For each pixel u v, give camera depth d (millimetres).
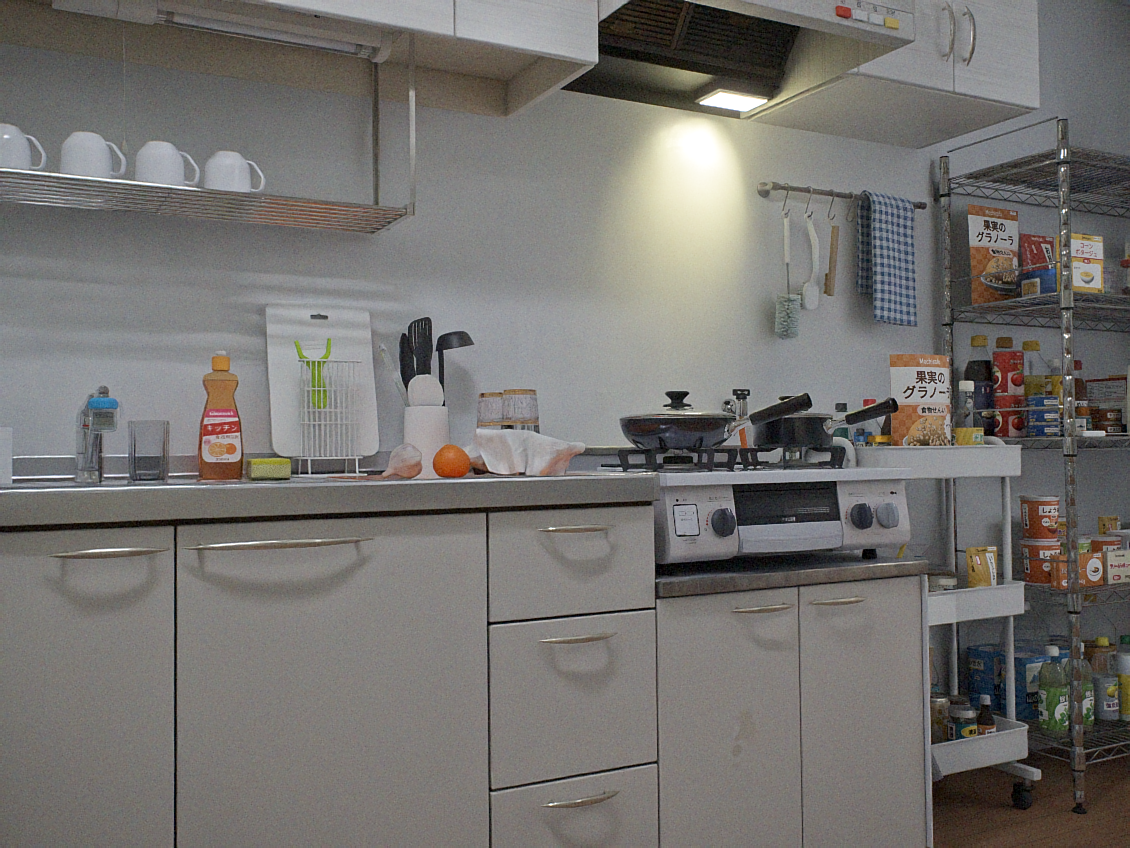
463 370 2198
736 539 1864
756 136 2573
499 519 1641
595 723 1709
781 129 2610
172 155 1748
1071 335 2491
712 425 1920
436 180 2183
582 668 1701
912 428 2354
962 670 2845
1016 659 2662
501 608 1638
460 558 1609
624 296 2385
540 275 2288
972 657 2780
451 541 1603
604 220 2367
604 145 2373
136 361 1904
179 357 1938
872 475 2015
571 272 2324
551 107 2313
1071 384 2487
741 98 2399
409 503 1558
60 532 1356
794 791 1893
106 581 1379
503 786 1631
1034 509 2625
